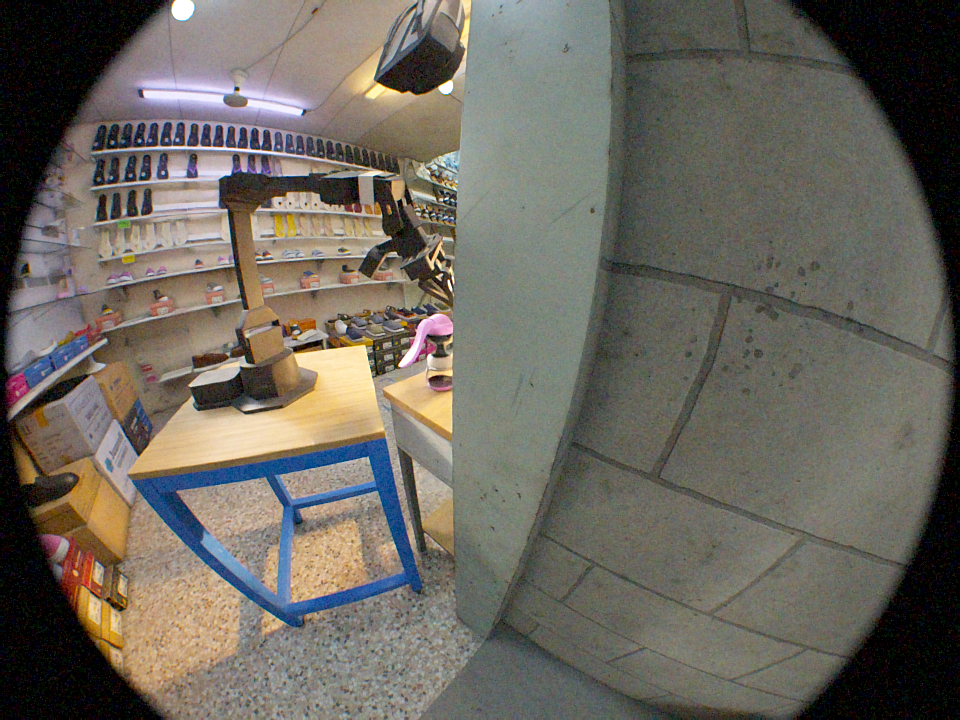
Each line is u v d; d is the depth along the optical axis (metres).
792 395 0.128
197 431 0.305
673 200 0.156
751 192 0.115
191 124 0.847
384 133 1.803
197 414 0.345
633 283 0.200
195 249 1.250
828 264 0.090
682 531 0.215
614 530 0.276
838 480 0.099
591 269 0.147
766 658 0.128
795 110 0.066
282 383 0.441
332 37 0.648
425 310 3.224
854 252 0.072
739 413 0.163
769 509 0.148
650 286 0.191
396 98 1.295
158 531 0.543
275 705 0.251
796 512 0.128
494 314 0.205
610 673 0.361
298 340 1.877
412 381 0.588
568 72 0.106
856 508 0.083
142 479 0.195
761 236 0.121
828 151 0.062
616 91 0.117
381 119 1.563
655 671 0.272
